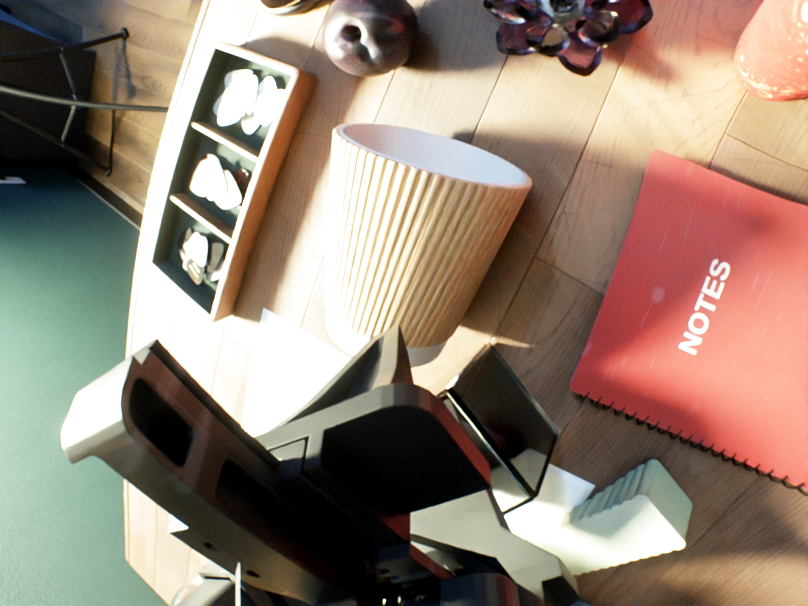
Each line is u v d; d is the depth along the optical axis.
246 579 0.086
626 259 0.248
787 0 0.143
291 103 0.305
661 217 0.234
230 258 0.350
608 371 0.266
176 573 0.587
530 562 0.121
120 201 1.849
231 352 0.406
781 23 0.147
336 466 0.076
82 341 1.071
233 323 0.397
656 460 0.267
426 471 0.083
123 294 1.328
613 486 0.285
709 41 0.208
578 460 0.297
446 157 0.285
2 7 1.956
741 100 0.209
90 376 0.987
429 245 0.216
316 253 0.345
